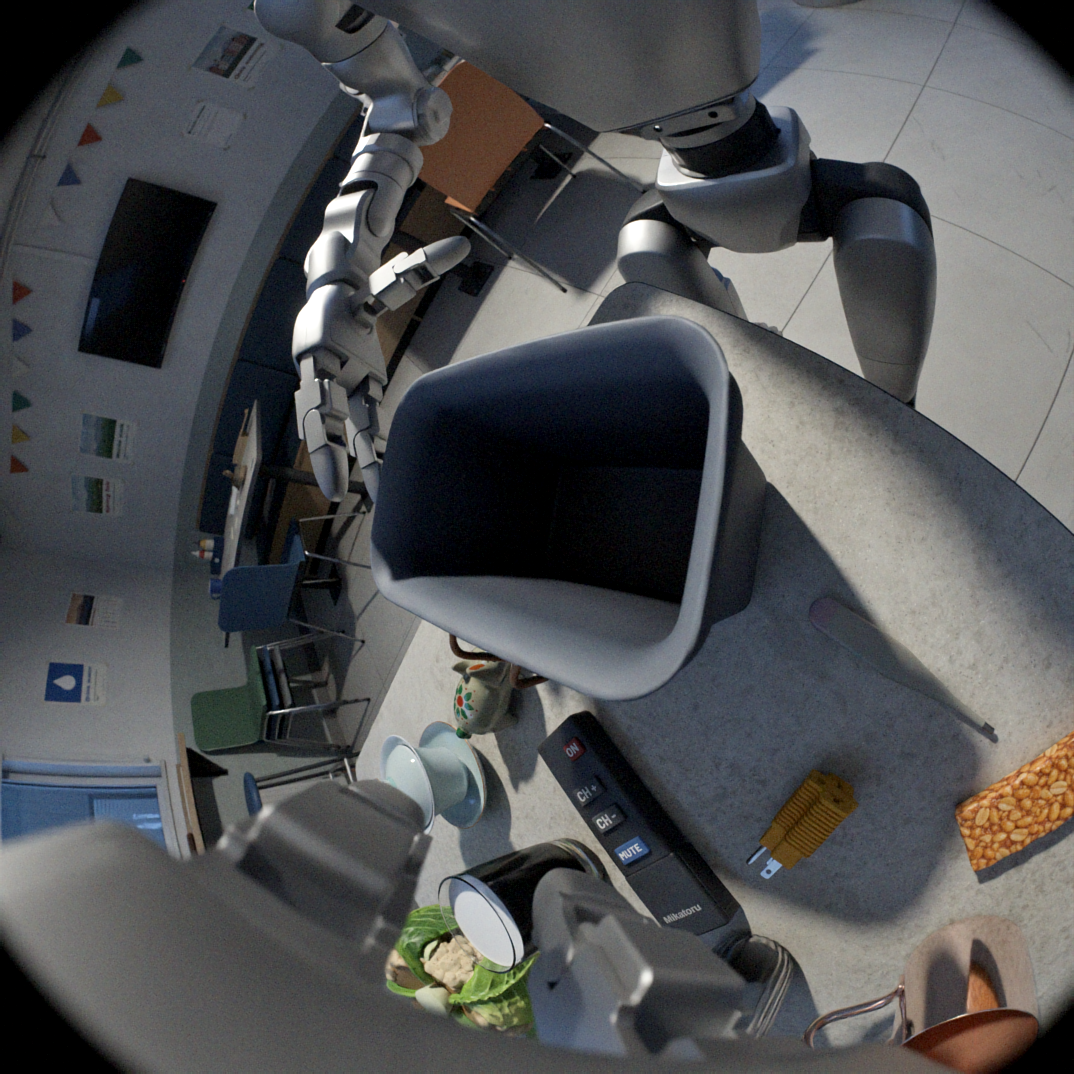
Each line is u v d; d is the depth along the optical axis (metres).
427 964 0.246
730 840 0.220
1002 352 0.549
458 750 0.384
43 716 1.015
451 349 1.908
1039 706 0.117
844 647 0.192
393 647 1.951
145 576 2.152
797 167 0.206
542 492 0.331
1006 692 0.132
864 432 0.201
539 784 0.327
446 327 1.979
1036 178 0.370
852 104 0.701
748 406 0.250
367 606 2.179
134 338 1.411
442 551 0.278
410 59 0.205
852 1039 0.114
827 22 0.661
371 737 0.532
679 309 0.288
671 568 0.272
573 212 1.474
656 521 0.283
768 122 0.194
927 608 0.170
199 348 1.767
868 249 0.230
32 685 1.050
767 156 0.213
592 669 0.144
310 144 1.410
